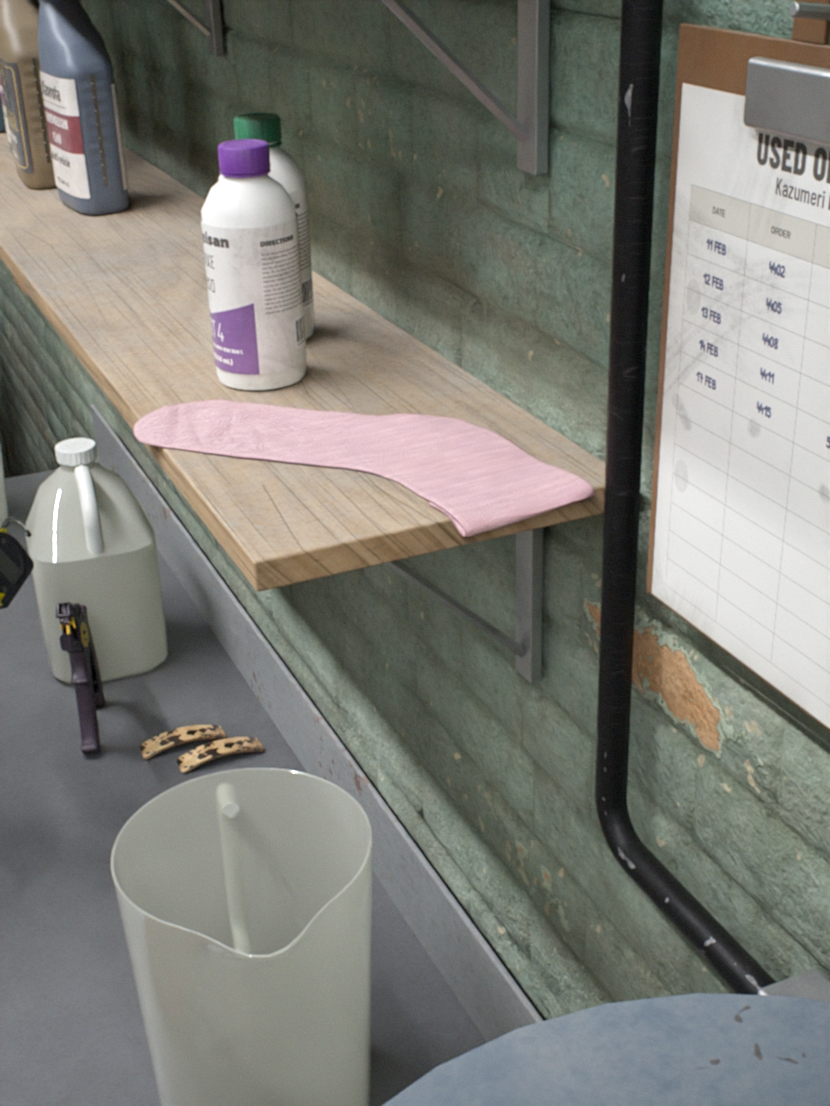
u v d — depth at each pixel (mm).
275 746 1594
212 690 1704
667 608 847
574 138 840
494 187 941
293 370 1002
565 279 878
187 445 906
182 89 1580
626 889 977
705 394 724
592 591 932
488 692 1131
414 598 1236
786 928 805
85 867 1413
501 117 846
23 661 1779
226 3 1372
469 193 979
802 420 657
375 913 1339
